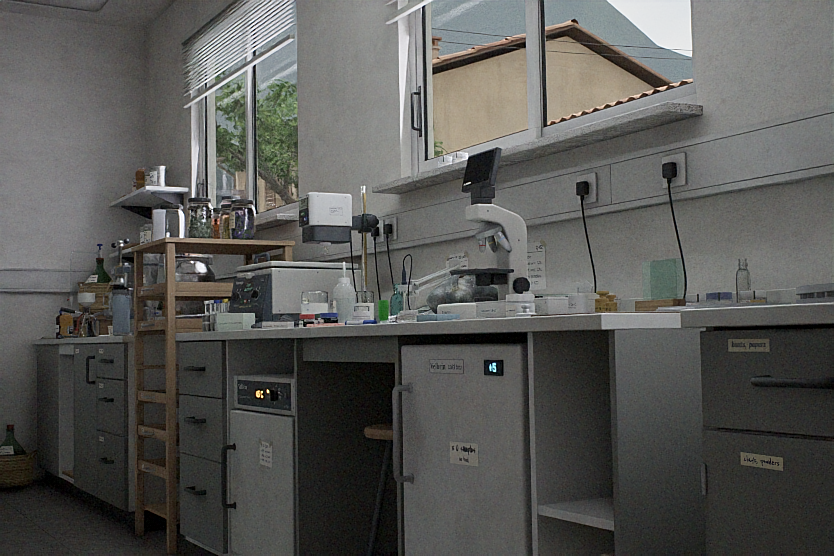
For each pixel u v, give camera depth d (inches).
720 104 107.15
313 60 193.45
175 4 266.51
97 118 282.45
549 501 86.15
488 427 91.60
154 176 254.45
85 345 219.57
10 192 270.50
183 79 260.17
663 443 79.22
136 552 174.47
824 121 94.02
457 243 150.06
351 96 179.79
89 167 280.69
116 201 274.20
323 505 128.12
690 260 110.54
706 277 108.55
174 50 266.81
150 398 180.44
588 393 88.75
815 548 61.93
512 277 119.28
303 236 152.54
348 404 130.52
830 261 95.45
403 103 165.40
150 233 258.09
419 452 101.80
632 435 77.79
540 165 133.30
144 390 190.12
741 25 104.85
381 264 169.76
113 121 284.51
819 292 67.42
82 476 220.62
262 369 150.66
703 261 108.94
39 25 276.37
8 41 272.32
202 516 154.53
